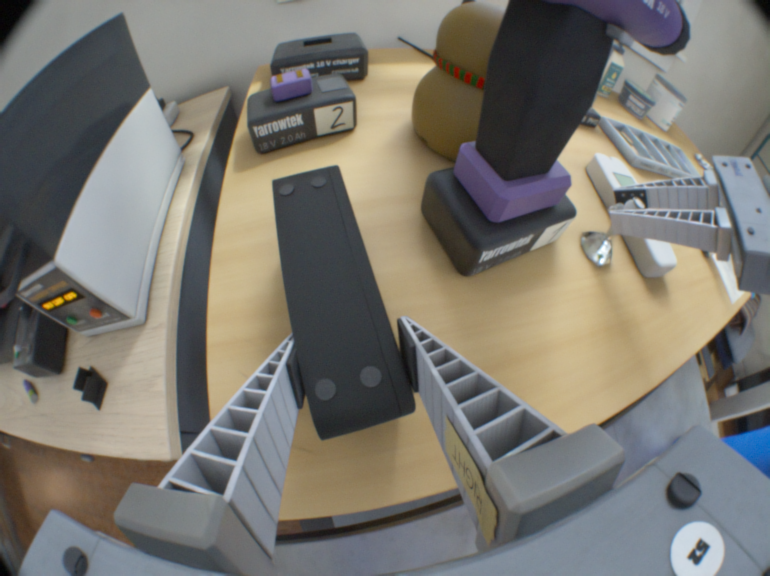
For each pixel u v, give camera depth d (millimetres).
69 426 155
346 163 247
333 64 286
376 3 332
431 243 216
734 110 407
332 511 141
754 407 468
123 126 158
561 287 210
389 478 151
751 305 660
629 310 207
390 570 221
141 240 211
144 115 188
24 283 89
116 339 204
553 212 183
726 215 94
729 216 98
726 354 772
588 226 241
